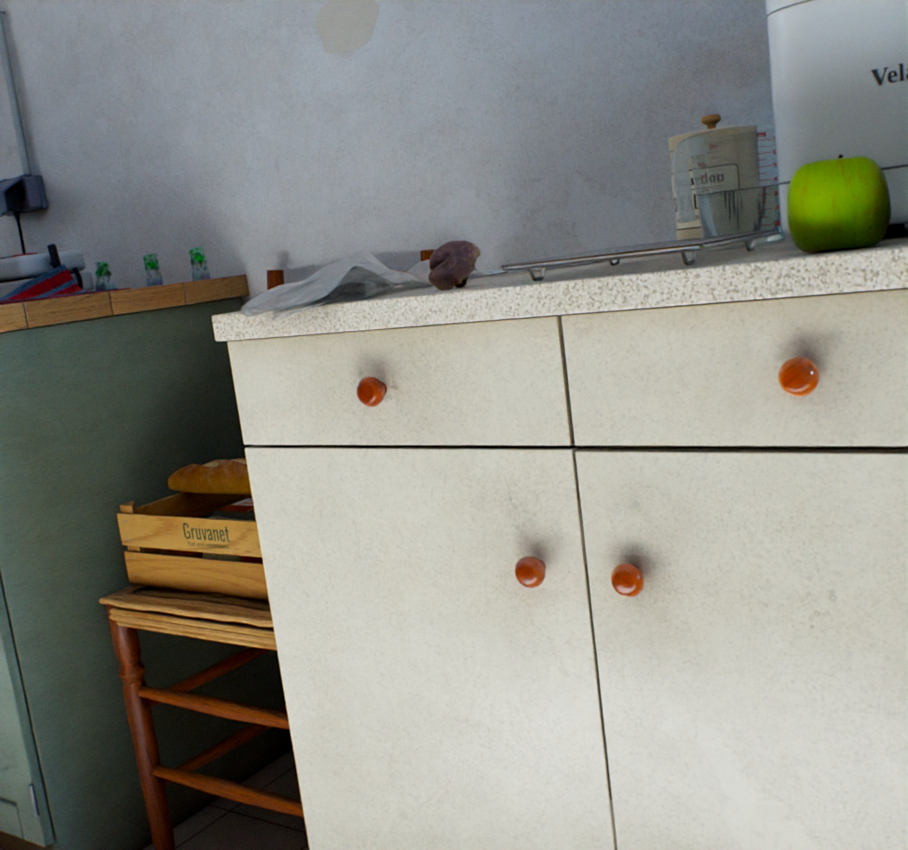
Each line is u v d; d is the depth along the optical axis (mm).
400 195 1674
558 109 1491
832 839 863
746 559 852
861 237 771
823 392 789
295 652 1179
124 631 1561
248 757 1904
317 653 1159
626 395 881
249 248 1882
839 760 844
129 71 1956
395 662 1096
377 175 1691
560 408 920
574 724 984
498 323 937
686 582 887
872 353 764
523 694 1010
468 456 986
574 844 1014
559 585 960
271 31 1749
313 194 1773
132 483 1695
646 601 913
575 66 1463
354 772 1166
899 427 764
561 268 1214
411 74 1615
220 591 1468
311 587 1142
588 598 948
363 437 1054
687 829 939
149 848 1710
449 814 1099
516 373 937
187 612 1454
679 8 1366
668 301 826
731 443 838
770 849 896
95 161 2063
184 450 1785
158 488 1739
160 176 1970
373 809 1162
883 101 839
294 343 1079
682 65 1379
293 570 1152
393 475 1043
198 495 1686
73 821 1602
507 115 1538
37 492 1554
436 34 1575
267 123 1796
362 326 1004
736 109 1352
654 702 930
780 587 841
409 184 1660
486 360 952
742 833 908
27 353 1541
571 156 1495
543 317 910
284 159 1792
